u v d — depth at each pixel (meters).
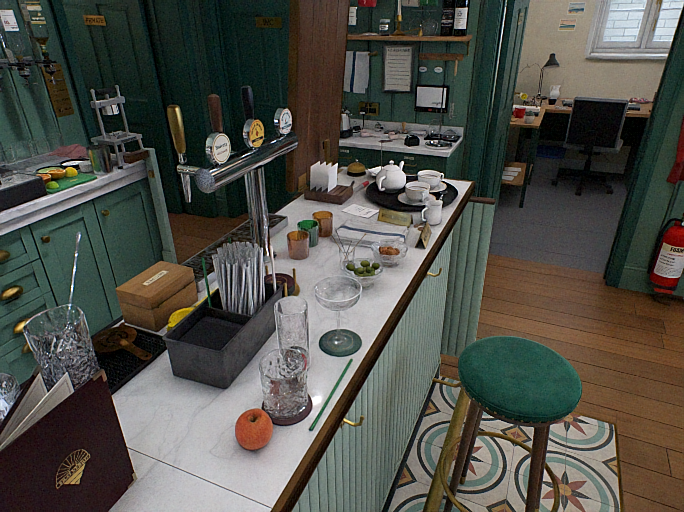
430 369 2.217
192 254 3.725
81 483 0.674
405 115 3.316
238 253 1.019
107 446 0.706
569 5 4.794
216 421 0.880
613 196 4.657
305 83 1.735
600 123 4.341
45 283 2.264
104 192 2.443
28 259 2.170
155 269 1.184
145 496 0.753
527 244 3.796
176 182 4.288
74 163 2.565
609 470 2.005
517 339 1.541
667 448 2.103
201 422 0.878
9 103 2.620
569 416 2.254
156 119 4.026
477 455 2.068
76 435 0.651
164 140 4.090
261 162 1.287
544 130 5.312
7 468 0.568
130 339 1.055
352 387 0.949
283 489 0.758
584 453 2.076
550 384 1.362
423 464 2.031
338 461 1.167
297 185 1.899
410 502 1.882
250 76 3.794
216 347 0.950
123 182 2.538
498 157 3.733
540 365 1.432
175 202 4.355
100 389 0.675
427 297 1.834
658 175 2.870
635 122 4.949
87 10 3.845
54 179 2.348
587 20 4.790
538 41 5.025
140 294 1.085
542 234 3.950
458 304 2.298
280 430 0.859
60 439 0.628
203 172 1.124
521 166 4.816
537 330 2.828
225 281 1.014
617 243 3.123
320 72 1.818
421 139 3.167
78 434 0.654
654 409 2.292
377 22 3.131
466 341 2.376
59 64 2.823
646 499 1.895
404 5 2.844
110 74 4.016
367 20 3.150
